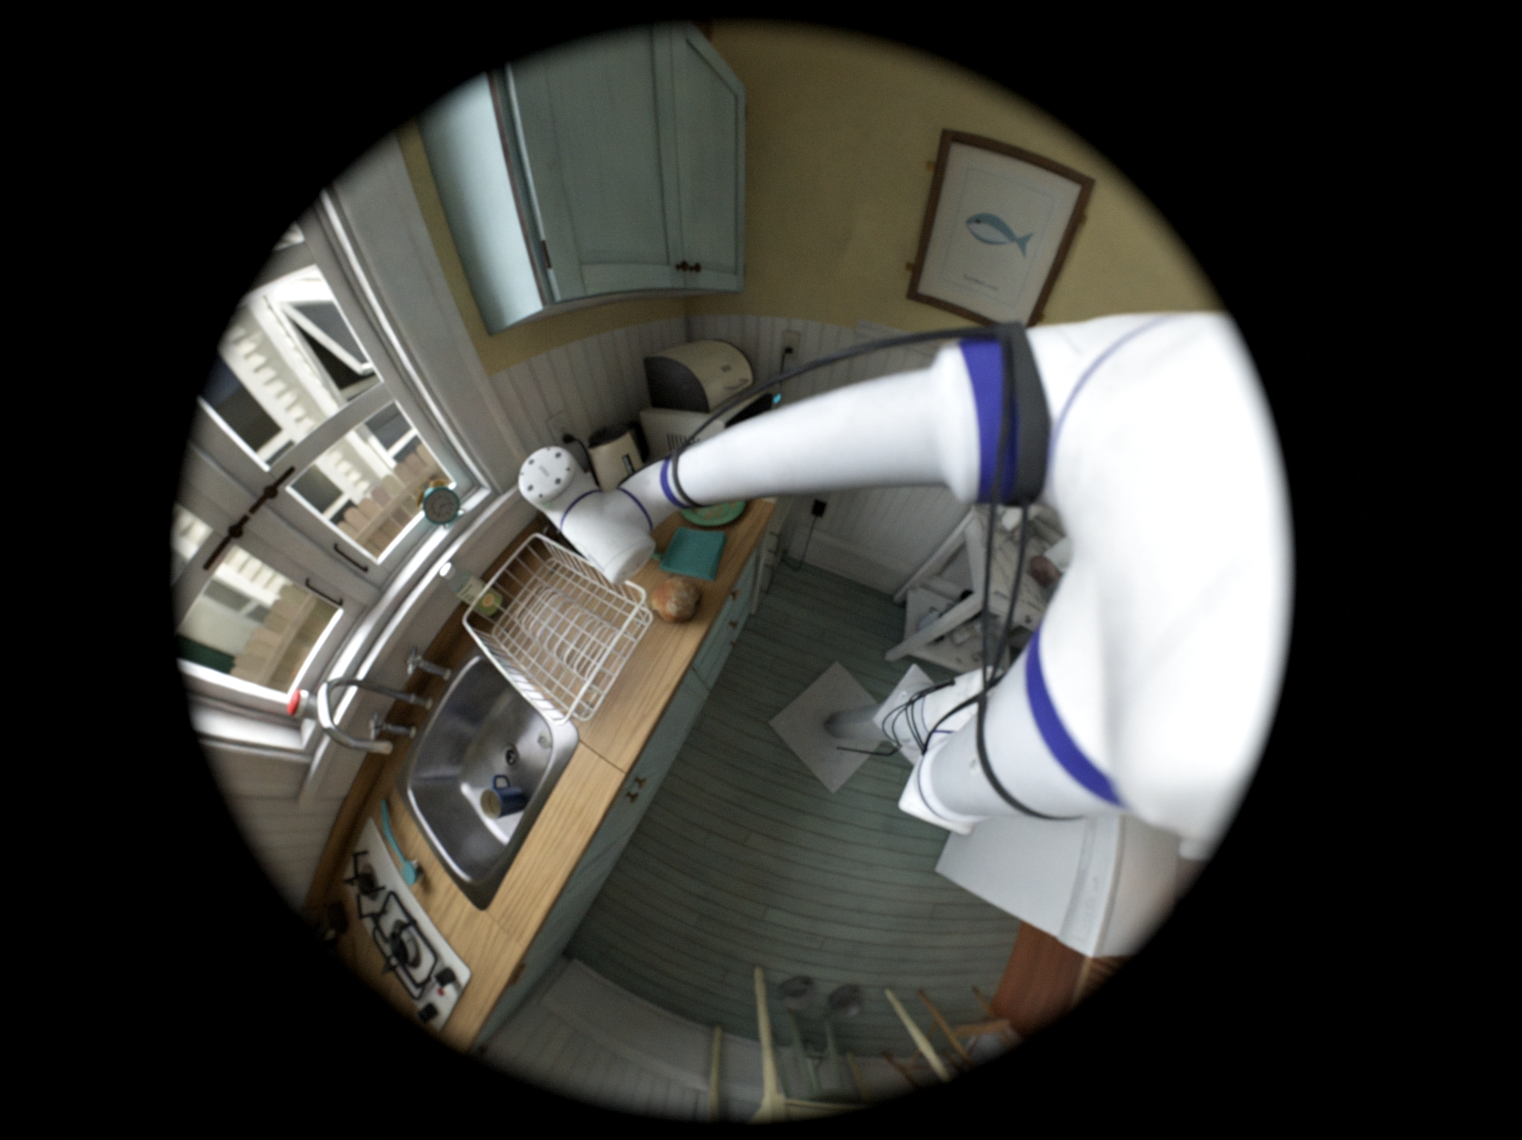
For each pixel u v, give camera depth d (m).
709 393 0.638
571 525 0.355
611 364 0.658
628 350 0.683
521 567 0.622
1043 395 0.062
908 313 0.509
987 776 0.110
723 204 0.320
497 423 0.429
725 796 0.968
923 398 0.123
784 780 1.007
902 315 0.523
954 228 0.230
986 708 0.139
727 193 0.299
